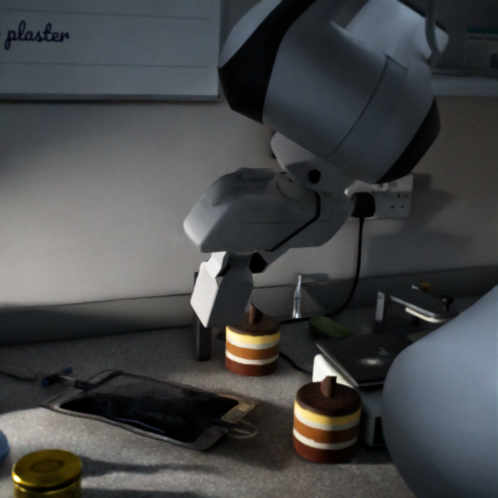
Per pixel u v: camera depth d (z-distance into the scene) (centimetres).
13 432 103.5
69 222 128.8
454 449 37.3
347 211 82.9
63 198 127.4
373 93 59.5
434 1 59.9
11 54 117.3
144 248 134.9
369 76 59.3
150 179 131.9
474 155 155.0
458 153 153.5
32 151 123.5
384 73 60.0
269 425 108.3
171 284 138.7
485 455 36.6
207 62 128.7
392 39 64.0
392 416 40.5
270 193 73.7
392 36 64.2
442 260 159.4
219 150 135.0
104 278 133.8
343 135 60.2
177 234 136.5
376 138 60.0
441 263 159.5
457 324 40.6
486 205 159.6
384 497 93.2
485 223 160.8
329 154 62.6
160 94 127.3
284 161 72.8
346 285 151.2
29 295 129.8
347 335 128.2
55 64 120.0
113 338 134.3
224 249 75.3
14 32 116.6
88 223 130.1
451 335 39.8
